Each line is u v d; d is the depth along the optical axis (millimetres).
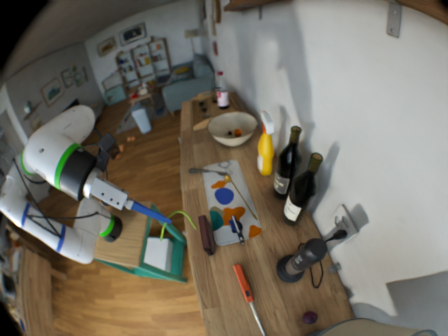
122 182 1804
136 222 735
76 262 1117
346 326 188
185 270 1208
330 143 390
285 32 372
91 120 284
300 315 384
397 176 214
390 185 234
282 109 597
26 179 220
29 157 119
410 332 71
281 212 602
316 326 354
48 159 151
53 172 163
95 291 976
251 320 386
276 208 613
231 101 1143
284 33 379
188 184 695
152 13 2343
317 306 394
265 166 665
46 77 1058
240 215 598
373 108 226
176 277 981
